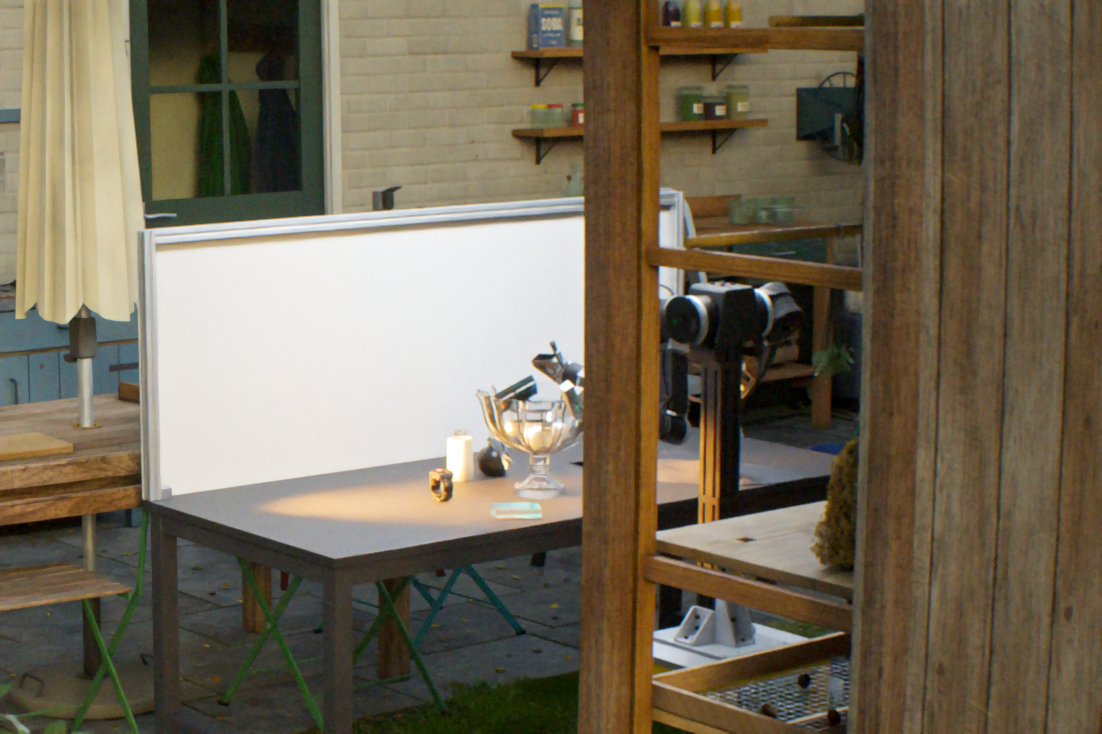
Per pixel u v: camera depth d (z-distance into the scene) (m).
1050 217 3.404
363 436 5.863
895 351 3.213
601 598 3.804
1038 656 3.538
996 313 3.370
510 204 5.938
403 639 6.607
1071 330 3.465
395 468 5.862
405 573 5.055
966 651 3.446
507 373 6.050
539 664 6.741
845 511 3.563
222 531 5.308
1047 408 3.461
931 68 3.230
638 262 3.737
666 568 3.775
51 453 6.040
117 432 6.330
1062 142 3.395
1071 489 3.519
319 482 5.722
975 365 3.362
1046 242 3.406
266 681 6.681
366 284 5.800
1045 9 3.338
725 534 3.847
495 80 9.752
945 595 3.402
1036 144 3.365
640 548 3.817
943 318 3.312
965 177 3.295
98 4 6.151
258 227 5.600
